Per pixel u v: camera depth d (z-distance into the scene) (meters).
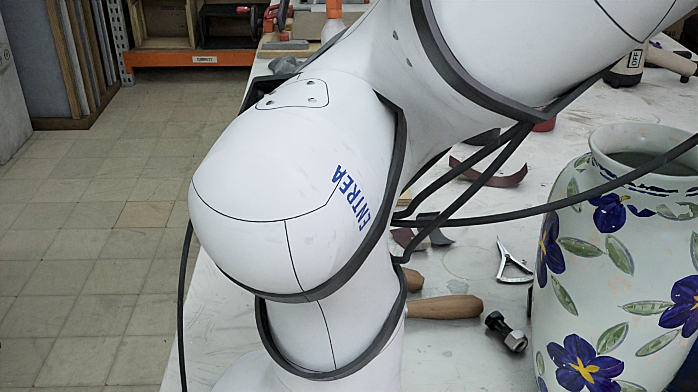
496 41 0.311
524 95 0.331
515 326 0.774
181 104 3.522
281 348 0.487
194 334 0.761
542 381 0.627
